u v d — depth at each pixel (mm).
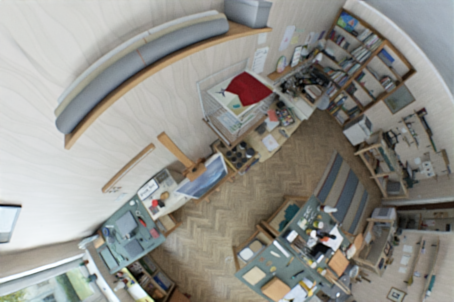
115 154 616
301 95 1748
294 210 1630
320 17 851
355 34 981
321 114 2587
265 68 1151
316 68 2328
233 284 1306
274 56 1058
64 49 125
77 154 378
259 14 321
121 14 188
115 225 1001
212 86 855
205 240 1629
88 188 554
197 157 1835
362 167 2064
